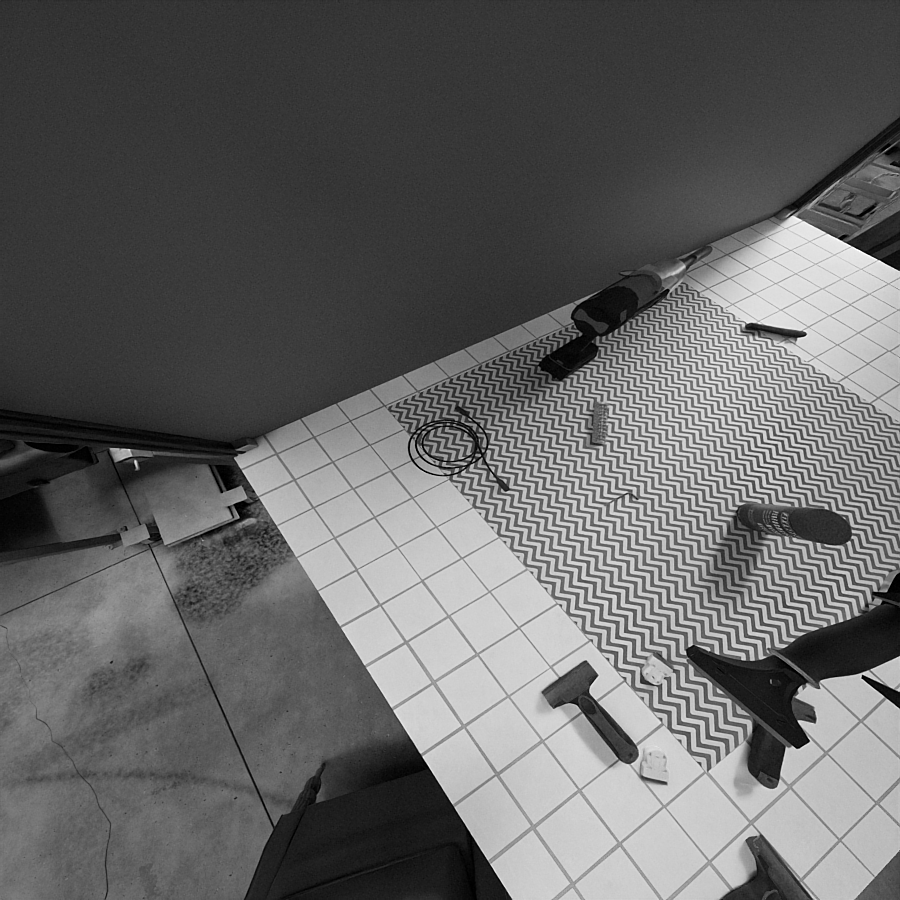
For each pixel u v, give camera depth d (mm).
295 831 715
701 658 225
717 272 665
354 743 930
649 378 560
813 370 570
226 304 247
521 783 353
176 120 143
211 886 817
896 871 839
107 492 1207
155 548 1132
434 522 462
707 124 320
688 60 240
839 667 202
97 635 1028
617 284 340
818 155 528
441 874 568
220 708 959
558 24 179
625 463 499
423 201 245
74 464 788
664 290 344
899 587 417
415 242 281
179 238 188
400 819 687
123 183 154
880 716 379
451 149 217
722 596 427
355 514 465
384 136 190
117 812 869
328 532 455
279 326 298
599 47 201
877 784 356
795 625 415
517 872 327
